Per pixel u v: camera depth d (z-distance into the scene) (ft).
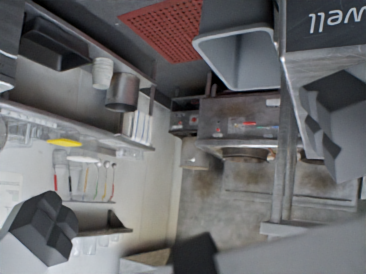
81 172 8.506
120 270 9.739
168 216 13.194
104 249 9.784
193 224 12.434
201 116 8.833
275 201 2.130
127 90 7.909
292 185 2.794
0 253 0.254
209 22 2.889
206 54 3.289
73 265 8.676
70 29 5.734
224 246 11.576
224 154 9.182
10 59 3.671
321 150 0.198
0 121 5.500
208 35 2.846
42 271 0.285
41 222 0.263
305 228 1.949
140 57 8.527
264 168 10.354
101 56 6.957
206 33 2.859
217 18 2.833
